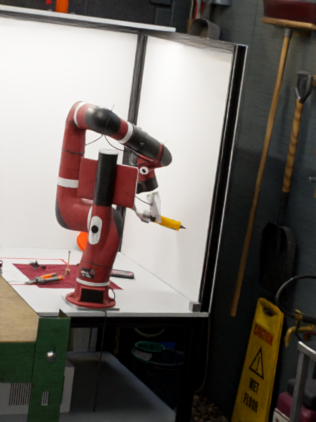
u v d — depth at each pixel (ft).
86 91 17.237
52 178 17.312
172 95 16.455
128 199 14.399
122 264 17.165
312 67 16.188
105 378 16.866
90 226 14.454
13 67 16.658
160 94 16.837
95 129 14.296
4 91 16.680
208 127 15.370
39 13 15.521
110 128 14.289
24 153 17.028
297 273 16.308
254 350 16.907
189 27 19.243
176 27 20.029
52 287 15.273
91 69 17.193
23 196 17.173
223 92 15.016
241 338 17.779
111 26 17.070
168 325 14.950
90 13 19.388
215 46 15.066
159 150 15.002
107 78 17.338
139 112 17.519
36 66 16.807
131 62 17.451
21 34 16.600
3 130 16.806
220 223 14.910
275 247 16.634
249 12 18.035
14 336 3.848
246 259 16.952
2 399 14.835
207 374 18.816
